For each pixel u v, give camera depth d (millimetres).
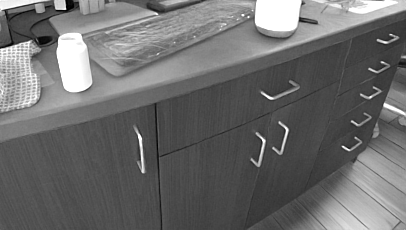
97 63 499
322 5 829
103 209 510
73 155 435
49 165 421
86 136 433
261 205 821
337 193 1045
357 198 1015
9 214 419
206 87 478
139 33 573
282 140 718
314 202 1017
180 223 648
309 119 749
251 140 645
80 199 475
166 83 436
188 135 536
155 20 655
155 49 518
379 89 888
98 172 471
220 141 590
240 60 496
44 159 413
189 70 467
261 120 633
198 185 616
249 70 512
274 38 586
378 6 812
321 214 966
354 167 1161
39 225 455
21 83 416
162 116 489
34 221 447
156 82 434
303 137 773
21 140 385
